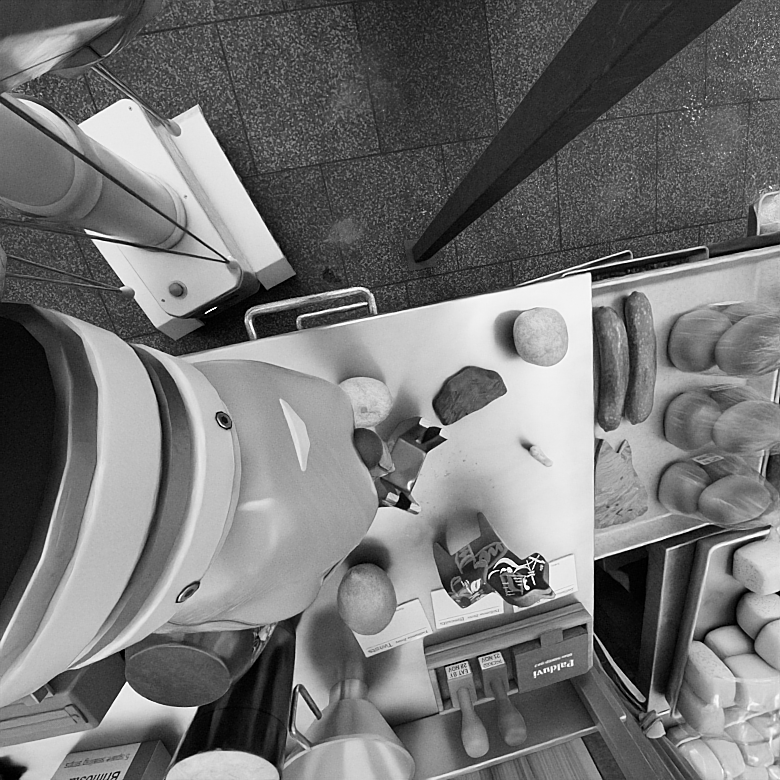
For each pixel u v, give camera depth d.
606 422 0.508
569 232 1.079
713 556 0.601
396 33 0.866
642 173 1.056
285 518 0.065
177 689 0.174
